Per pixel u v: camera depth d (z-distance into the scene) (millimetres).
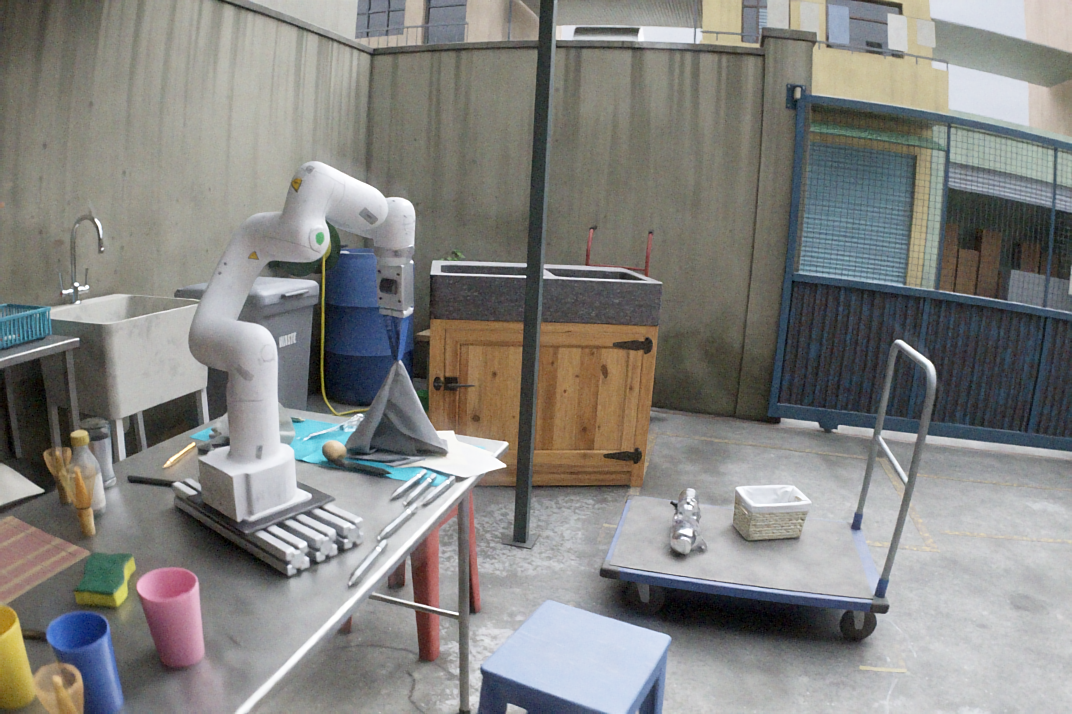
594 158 4229
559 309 2919
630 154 4161
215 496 991
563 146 4265
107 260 2587
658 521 2385
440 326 2880
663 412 4366
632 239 4279
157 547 953
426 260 4693
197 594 703
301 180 1022
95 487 1008
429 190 4576
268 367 984
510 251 4516
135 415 2696
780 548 2195
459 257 4623
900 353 3874
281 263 3742
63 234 2322
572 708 1101
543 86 2184
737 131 3947
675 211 4165
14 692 546
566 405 3038
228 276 1048
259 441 997
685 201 4134
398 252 1245
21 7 1814
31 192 2118
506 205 4454
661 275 4278
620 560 2103
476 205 4509
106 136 2444
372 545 1033
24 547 873
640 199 4208
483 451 1462
